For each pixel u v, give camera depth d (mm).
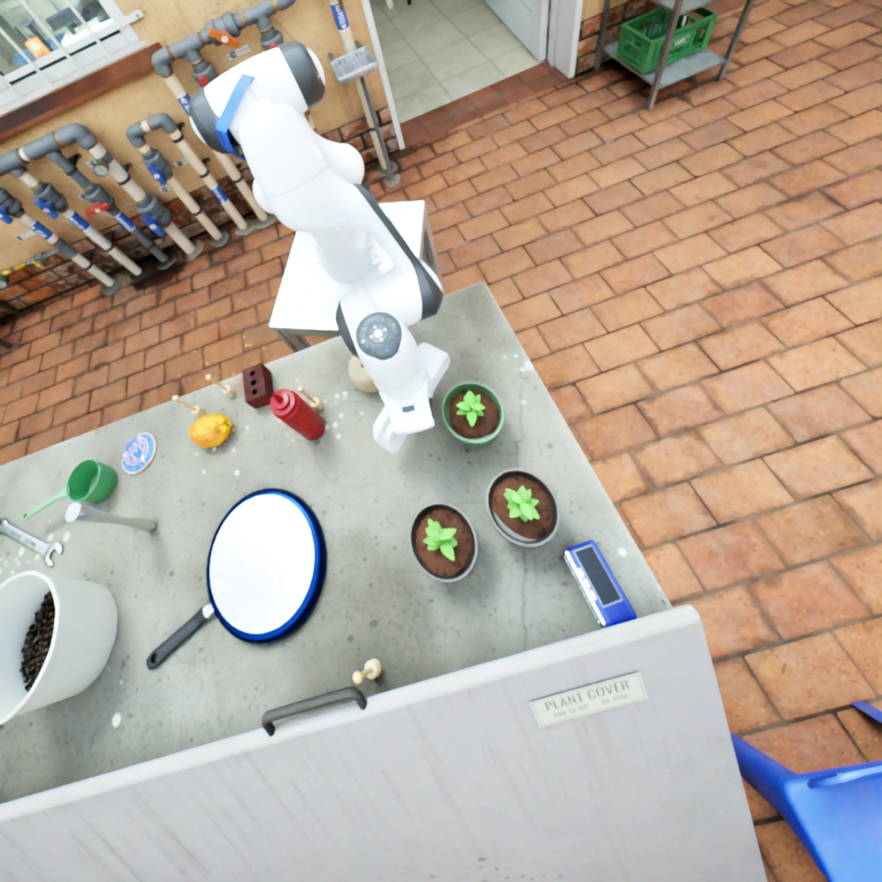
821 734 986
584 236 1858
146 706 749
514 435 807
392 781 648
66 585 785
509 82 2561
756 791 971
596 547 669
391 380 653
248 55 1946
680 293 1609
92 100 1938
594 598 624
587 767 641
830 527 1161
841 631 1059
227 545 826
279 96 650
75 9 1651
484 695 599
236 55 1931
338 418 929
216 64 1944
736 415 1357
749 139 1873
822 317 1431
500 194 2120
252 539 819
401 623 705
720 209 1740
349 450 884
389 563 756
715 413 1375
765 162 1792
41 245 2449
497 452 800
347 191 647
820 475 1223
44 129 1983
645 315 1604
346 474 860
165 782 646
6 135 1910
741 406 1365
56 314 2653
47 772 740
